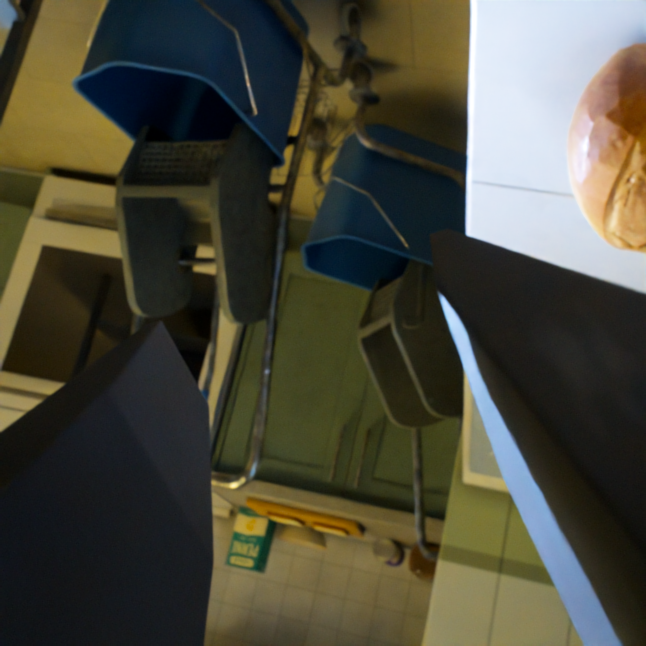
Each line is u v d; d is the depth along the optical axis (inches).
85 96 73.84
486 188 28.82
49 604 2.27
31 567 2.23
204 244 80.57
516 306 2.19
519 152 26.43
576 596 2.24
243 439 118.04
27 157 131.76
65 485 2.41
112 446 2.65
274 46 74.58
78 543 2.42
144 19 69.25
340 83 81.72
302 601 133.34
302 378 119.81
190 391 3.36
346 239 100.20
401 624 130.85
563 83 23.00
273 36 74.41
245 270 74.83
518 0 20.57
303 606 133.13
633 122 20.33
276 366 120.71
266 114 73.89
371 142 89.49
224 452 117.84
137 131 79.04
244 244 74.49
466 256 2.73
